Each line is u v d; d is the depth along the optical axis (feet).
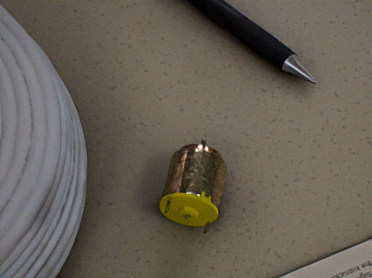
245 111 1.461
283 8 1.565
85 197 1.389
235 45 1.528
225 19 1.521
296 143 1.428
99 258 1.337
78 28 1.554
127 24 1.556
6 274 1.186
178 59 1.516
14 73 1.280
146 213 1.373
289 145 1.427
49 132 1.248
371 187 1.386
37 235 1.213
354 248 1.320
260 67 1.504
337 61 1.506
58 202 1.243
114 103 1.475
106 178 1.405
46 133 1.246
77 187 1.308
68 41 1.541
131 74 1.503
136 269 1.327
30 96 1.269
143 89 1.487
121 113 1.465
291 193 1.384
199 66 1.508
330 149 1.421
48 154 1.231
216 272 1.322
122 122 1.456
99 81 1.497
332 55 1.512
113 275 1.323
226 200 1.381
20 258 1.197
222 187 1.340
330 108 1.460
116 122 1.456
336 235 1.347
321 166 1.406
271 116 1.455
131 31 1.548
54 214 1.236
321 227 1.354
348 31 1.537
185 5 1.574
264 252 1.336
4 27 1.330
